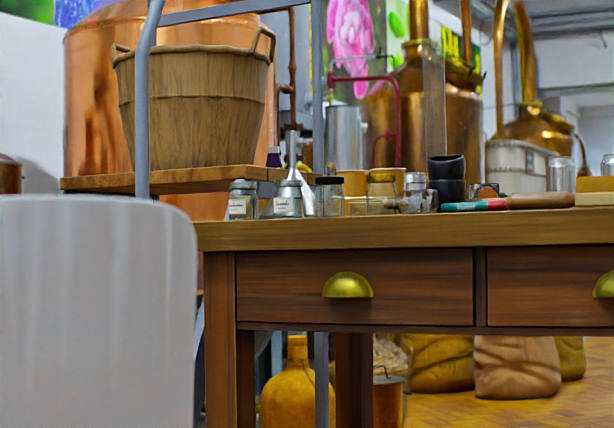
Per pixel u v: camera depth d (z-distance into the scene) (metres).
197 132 2.423
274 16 6.025
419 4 8.141
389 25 10.204
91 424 0.890
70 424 0.869
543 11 14.202
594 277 1.558
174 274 1.008
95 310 0.891
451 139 7.702
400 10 10.494
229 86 2.441
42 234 0.842
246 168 2.275
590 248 1.563
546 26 14.246
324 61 8.814
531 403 5.728
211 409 1.907
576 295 1.572
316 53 2.628
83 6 5.878
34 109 5.487
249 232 1.842
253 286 1.869
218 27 4.533
